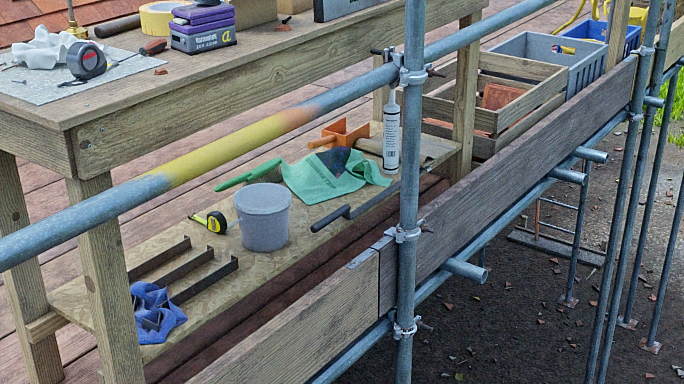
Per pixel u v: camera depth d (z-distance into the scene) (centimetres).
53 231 119.2
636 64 355.3
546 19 483.5
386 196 224.4
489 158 269.6
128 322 154.4
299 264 233.0
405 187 200.1
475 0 232.7
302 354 186.5
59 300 179.6
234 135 149.4
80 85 139.1
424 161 243.8
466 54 244.7
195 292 180.6
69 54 139.0
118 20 180.8
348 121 335.0
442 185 279.2
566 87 310.7
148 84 140.0
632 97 365.1
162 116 144.0
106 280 146.6
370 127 271.5
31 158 140.2
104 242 143.7
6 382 187.0
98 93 136.0
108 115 133.8
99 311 148.9
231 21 159.3
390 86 190.8
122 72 145.5
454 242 242.0
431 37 450.1
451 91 317.0
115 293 149.4
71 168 133.2
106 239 143.9
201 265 192.5
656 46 353.9
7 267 114.1
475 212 249.1
